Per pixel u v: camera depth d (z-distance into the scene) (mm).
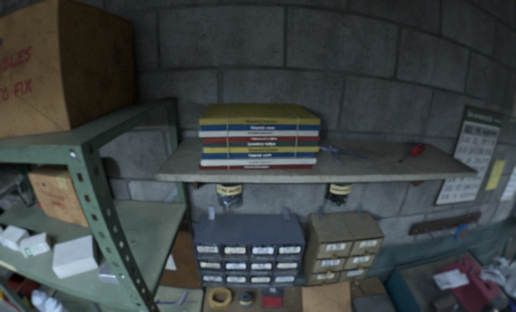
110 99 460
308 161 508
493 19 499
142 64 634
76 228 632
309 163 510
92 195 282
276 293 989
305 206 853
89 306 850
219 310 917
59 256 456
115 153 759
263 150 499
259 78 660
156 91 671
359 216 829
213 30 599
